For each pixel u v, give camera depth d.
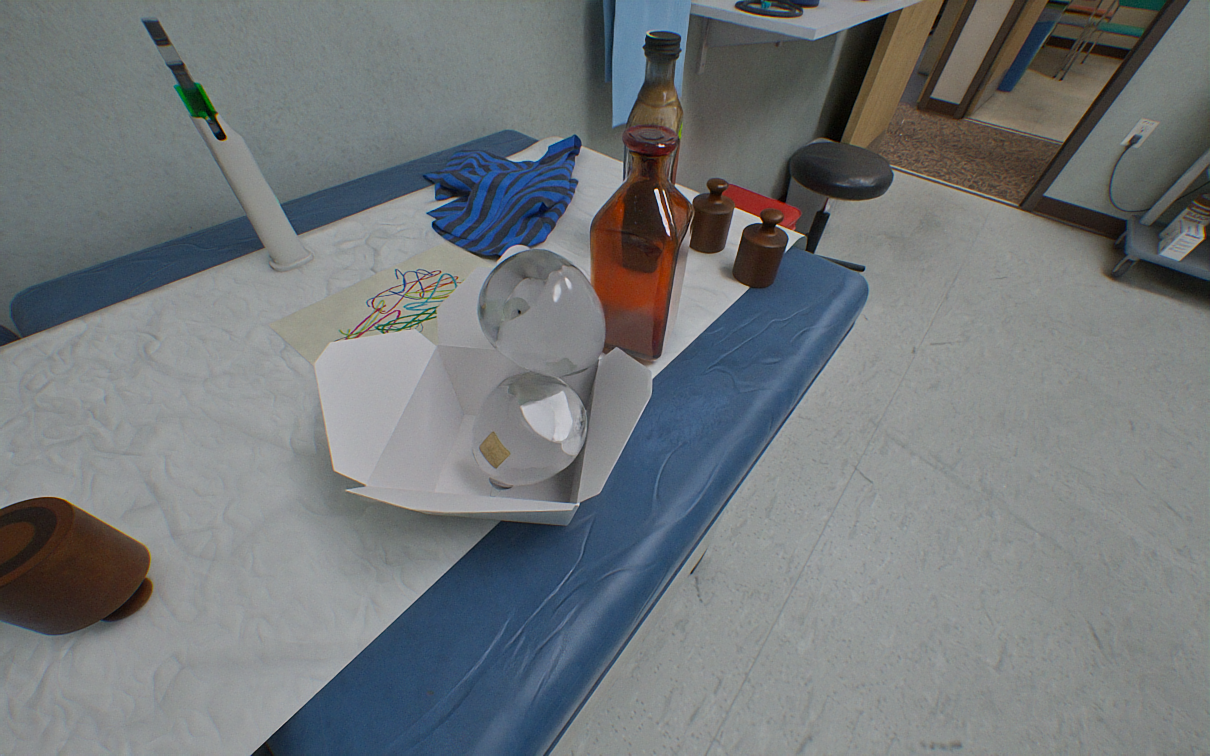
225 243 0.524
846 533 1.210
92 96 0.455
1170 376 1.704
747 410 0.405
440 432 0.345
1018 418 1.519
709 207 0.531
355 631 0.271
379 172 0.666
